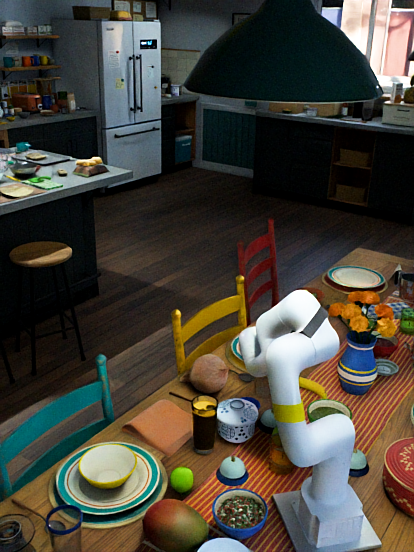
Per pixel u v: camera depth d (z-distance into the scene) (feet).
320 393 6.133
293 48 3.048
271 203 21.335
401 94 19.121
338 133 20.140
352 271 9.161
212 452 5.339
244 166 24.696
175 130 24.723
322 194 20.818
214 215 19.854
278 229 18.714
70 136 19.662
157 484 4.928
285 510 4.675
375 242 17.858
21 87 20.207
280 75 3.005
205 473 5.091
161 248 16.903
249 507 4.474
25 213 11.667
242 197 21.946
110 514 4.618
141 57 20.804
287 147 21.048
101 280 14.751
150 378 10.826
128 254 16.403
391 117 19.118
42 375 10.818
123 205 20.608
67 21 20.021
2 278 11.596
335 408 5.757
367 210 20.306
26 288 12.147
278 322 4.411
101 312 13.168
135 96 21.032
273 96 2.989
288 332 4.431
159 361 11.368
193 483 4.978
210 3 23.359
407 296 8.324
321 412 5.697
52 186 10.890
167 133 23.967
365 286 8.594
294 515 4.631
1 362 11.180
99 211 19.905
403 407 6.046
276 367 4.010
